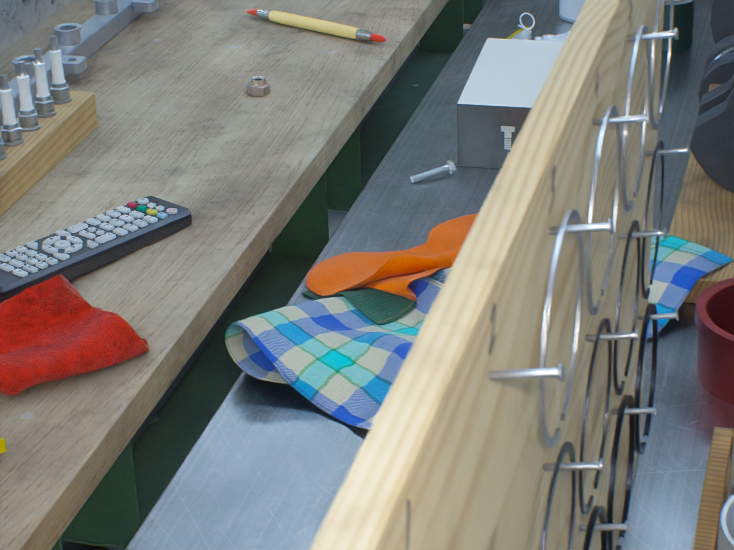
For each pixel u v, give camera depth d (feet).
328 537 1.318
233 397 3.800
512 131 4.815
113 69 5.426
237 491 3.471
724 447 3.413
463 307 1.643
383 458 1.414
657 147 3.030
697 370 3.811
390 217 4.610
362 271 4.246
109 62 5.485
